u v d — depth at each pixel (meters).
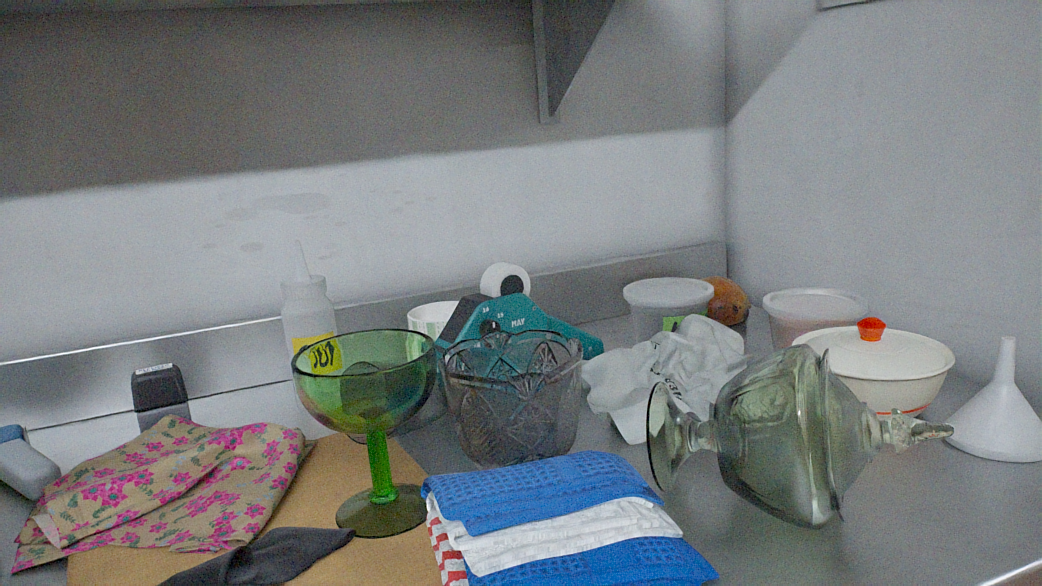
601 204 1.103
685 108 1.119
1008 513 0.557
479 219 1.036
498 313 0.820
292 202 0.937
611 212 1.113
